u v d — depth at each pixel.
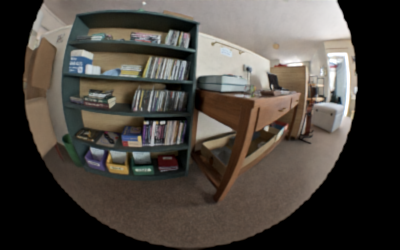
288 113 1.043
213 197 0.357
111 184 0.308
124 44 0.469
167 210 0.245
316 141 0.451
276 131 0.858
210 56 0.927
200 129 0.904
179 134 0.626
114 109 0.472
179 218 0.187
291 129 0.866
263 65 1.325
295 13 1.062
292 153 0.571
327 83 1.093
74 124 0.354
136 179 0.457
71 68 0.339
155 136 0.569
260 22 2.011
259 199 0.231
